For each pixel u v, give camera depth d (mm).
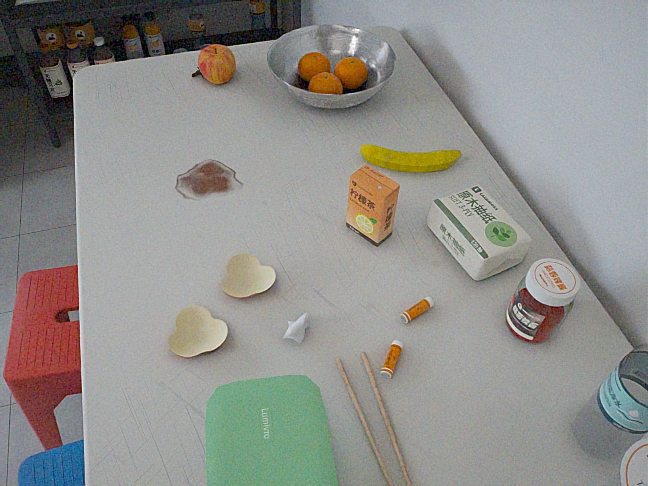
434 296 794
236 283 794
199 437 656
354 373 714
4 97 2297
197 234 859
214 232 862
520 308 715
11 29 1746
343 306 779
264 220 880
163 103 1070
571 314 779
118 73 1132
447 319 769
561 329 763
